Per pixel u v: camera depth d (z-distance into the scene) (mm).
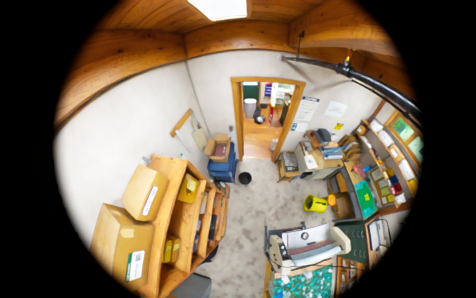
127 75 252
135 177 318
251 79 997
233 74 981
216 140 1731
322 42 248
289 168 1694
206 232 702
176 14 205
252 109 3574
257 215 1624
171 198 369
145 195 265
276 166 2379
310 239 628
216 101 1295
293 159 1793
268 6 229
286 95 4084
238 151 2219
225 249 1152
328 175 1799
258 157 2618
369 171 865
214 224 996
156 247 184
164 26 275
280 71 880
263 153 2696
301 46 493
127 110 353
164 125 727
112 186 234
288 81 939
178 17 242
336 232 500
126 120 357
